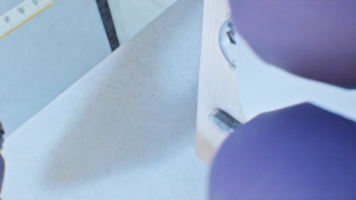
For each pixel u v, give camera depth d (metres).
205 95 0.373
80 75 2.825
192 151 0.625
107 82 0.734
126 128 0.665
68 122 0.686
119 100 0.704
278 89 0.141
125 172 0.614
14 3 1.961
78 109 0.701
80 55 2.672
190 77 0.720
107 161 0.630
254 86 0.143
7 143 0.672
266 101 0.142
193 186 0.589
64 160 0.639
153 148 0.635
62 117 0.694
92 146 0.650
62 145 0.658
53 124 0.687
